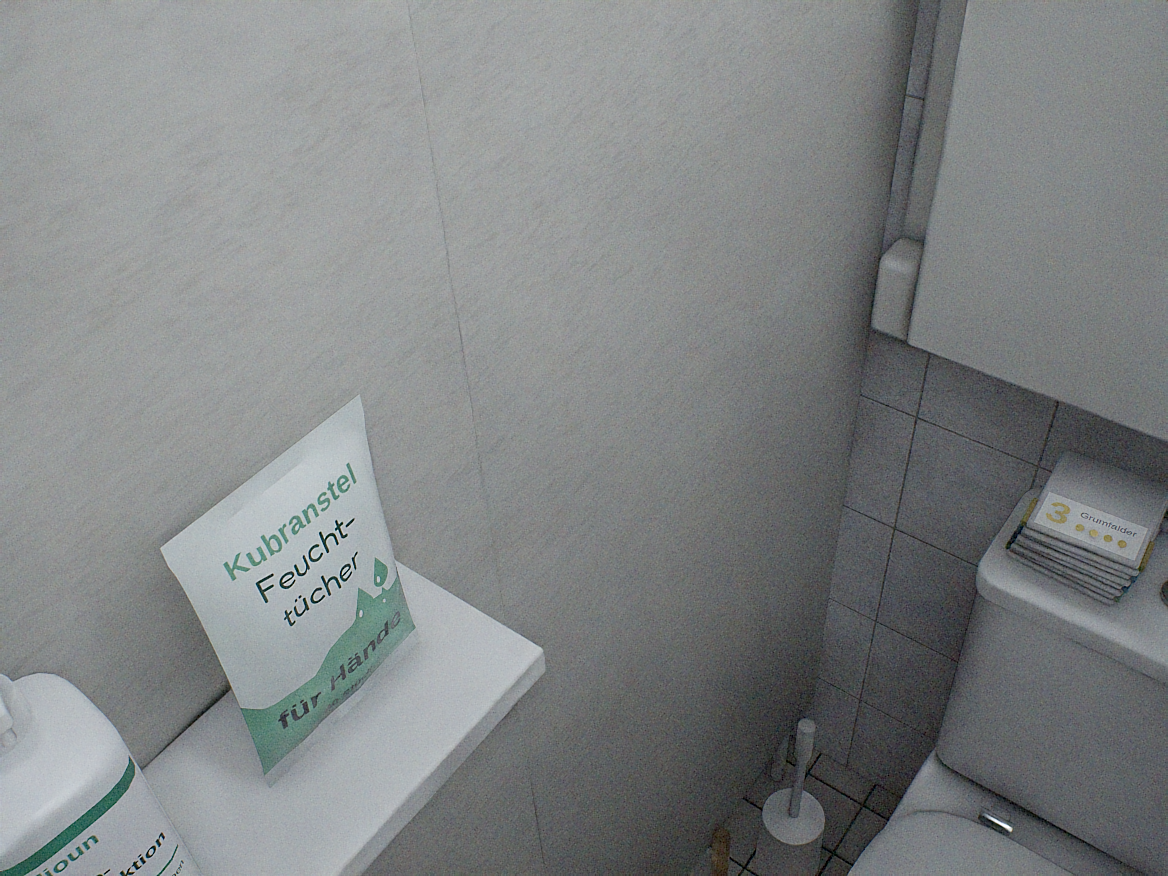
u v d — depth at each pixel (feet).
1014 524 4.166
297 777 1.989
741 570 4.322
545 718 3.381
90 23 1.423
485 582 2.774
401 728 2.051
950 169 3.471
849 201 3.743
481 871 3.438
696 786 4.974
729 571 4.213
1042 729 4.297
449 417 2.381
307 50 1.712
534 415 2.655
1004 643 4.145
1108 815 4.359
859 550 5.256
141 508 1.798
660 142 2.637
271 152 1.732
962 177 3.462
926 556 5.010
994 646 4.187
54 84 1.416
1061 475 4.039
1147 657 3.754
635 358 2.953
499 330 2.406
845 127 3.477
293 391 1.973
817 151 3.378
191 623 1.992
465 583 2.699
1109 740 4.111
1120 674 3.886
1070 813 4.491
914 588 5.178
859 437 4.838
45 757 1.447
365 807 1.942
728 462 3.775
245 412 1.900
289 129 1.743
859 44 3.323
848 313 4.168
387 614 1.978
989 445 4.437
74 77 1.433
